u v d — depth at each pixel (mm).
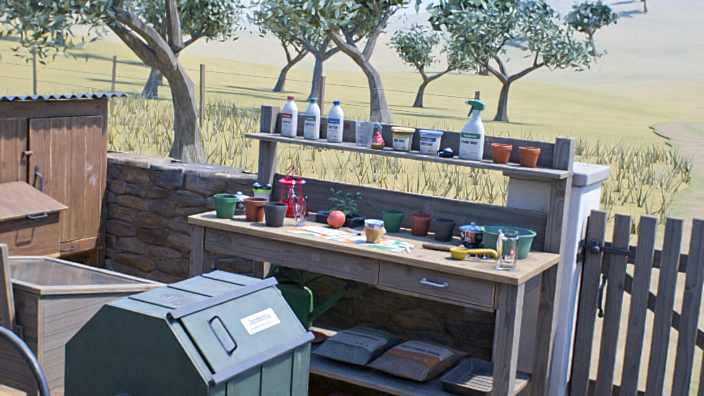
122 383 2523
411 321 4626
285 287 4639
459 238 4239
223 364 2447
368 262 3929
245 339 2572
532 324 4266
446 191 10911
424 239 4166
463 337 4489
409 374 3964
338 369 4116
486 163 4063
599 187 4350
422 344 4240
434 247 3950
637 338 4123
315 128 4519
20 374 2879
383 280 3904
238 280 2845
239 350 2526
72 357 2605
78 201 5268
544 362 4132
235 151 13638
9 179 4847
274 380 2656
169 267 5352
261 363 2551
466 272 3677
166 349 2432
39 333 2823
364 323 4776
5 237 4495
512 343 3643
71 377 2616
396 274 3870
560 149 3990
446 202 4331
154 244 5412
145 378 2480
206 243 4340
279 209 4183
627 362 4156
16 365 2883
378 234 3978
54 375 2901
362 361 4087
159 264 5390
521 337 4299
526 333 4285
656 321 4074
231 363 2471
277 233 4097
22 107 4857
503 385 3681
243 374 2513
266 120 4709
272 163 4753
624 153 16690
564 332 4197
